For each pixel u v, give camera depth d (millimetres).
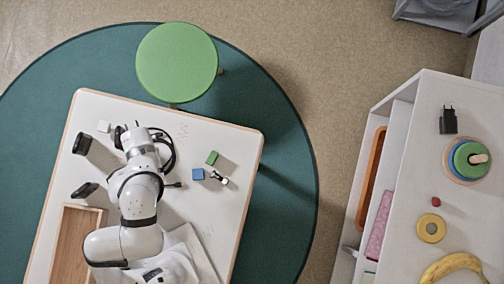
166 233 1930
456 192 1693
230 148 1964
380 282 1675
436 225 1670
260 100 2494
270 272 2442
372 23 2524
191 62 2206
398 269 1678
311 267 2449
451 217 1688
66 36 2521
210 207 1950
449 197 1692
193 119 1971
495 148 1702
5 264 2446
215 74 2204
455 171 1660
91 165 1960
